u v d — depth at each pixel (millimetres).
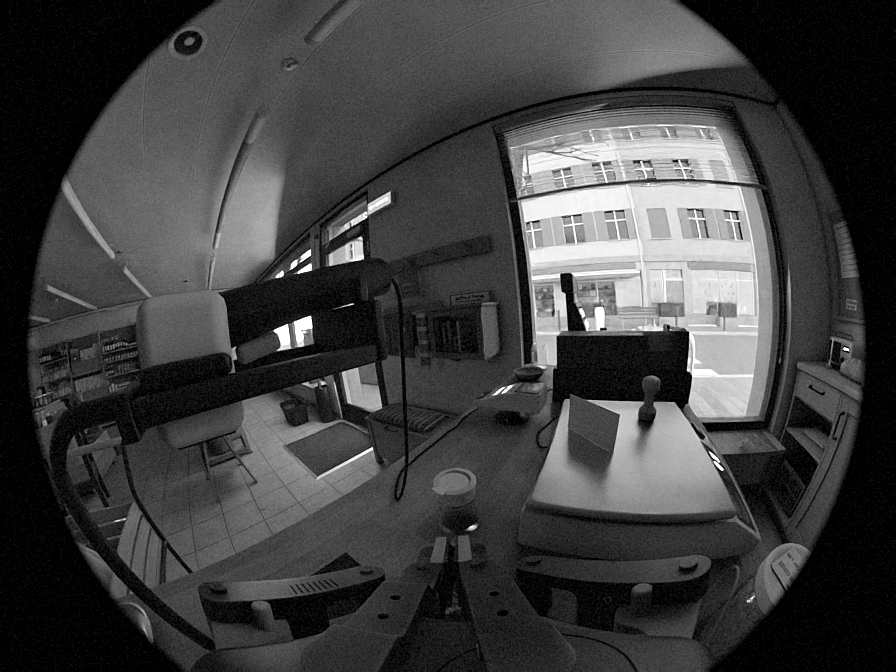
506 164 1271
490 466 417
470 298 1510
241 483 1412
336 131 1097
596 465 233
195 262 2310
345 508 318
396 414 1723
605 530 165
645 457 217
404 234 1770
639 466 206
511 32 439
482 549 83
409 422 1589
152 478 1019
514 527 264
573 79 684
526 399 535
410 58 617
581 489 202
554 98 883
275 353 160
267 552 199
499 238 1363
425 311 1600
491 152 1247
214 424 75
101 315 1562
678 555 115
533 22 355
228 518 992
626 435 275
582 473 227
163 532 578
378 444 1830
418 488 372
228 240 2152
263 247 2804
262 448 2043
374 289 182
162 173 615
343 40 418
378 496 351
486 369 1581
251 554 186
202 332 73
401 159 1605
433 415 1666
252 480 1485
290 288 125
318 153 1278
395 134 1267
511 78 767
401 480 396
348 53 507
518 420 573
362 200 2081
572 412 324
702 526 105
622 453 240
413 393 2011
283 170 1333
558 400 652
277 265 3606
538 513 206
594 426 279
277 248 3023
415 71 714
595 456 250
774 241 406
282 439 2284
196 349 70
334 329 171
